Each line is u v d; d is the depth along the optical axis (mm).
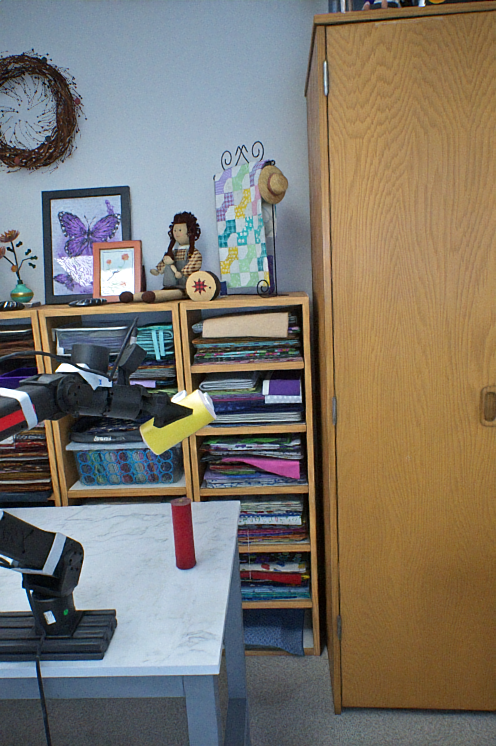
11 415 789
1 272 2117
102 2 1914
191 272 1885
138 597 1042
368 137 1376
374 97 1357
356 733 1640
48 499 1916
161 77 1952
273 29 1903
